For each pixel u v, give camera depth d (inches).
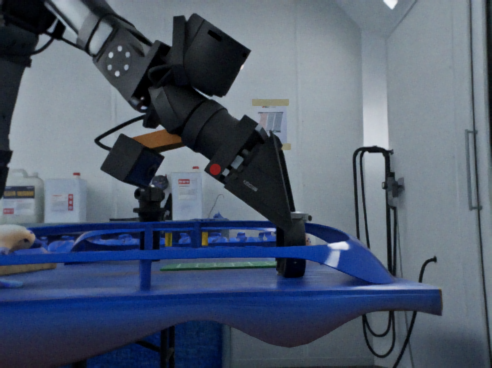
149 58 21.86
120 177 21.43
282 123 130.77
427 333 104.38
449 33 92.35
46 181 119.23
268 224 25.18
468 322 86.49
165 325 15.43
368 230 129.13
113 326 15.35
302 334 15.63
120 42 22.68
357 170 130.69
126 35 23.05
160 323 15.43
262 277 20.67
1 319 15.26
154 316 15.46
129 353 114.48
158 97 21.80
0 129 28.68
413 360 113.02
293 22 133.33
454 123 89.76
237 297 15.71
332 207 129.50
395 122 121.36
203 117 21.32
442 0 95.56
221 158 20.19
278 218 19.83
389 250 120.93
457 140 88.89
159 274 23.88
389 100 125.86
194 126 21.35
